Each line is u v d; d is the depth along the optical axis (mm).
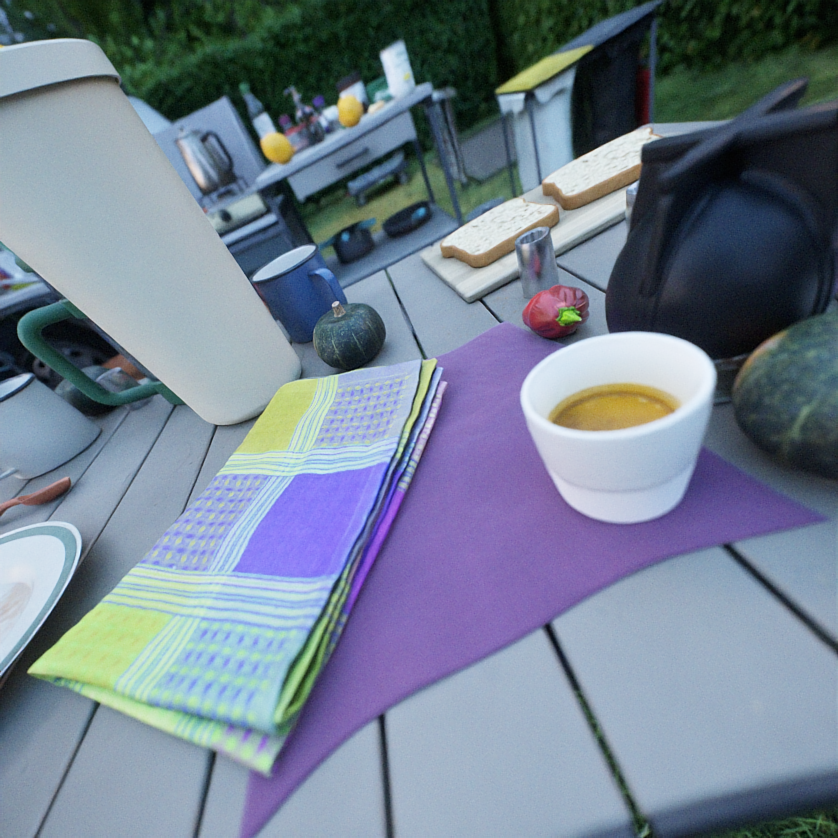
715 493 183
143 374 1827
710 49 2795
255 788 171
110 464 450
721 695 140
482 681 164
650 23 1519
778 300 182
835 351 156
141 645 228
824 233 175
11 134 266
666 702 142
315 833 155
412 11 4756
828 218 173
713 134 183
